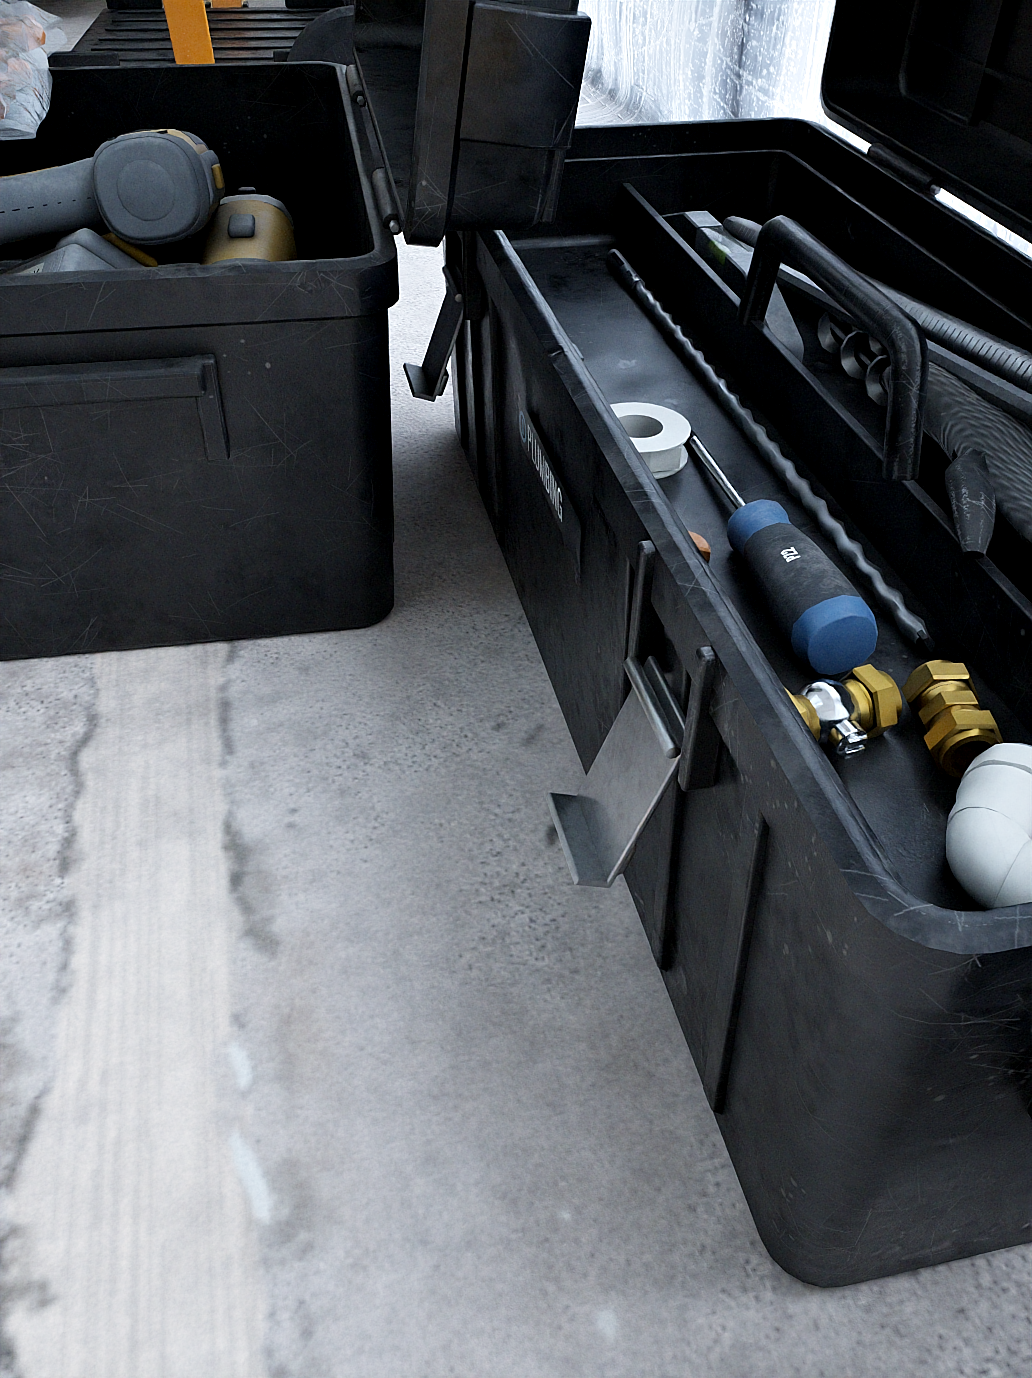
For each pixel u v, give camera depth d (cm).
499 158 54.7
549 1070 48.0
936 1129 33.7
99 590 65.9
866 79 82.6
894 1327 40.4
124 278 54.5
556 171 56.3
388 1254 42.1
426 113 52.1
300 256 97.6
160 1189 43.9
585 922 54.0
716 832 39.7
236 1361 39.3
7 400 55.9
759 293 62.4
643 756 41.4
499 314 64.5
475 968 51.9
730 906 38.1
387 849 57.3
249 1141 45.4
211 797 59.9
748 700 33.4
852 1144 34.2
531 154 55.0
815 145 82.0
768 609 47.8
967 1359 39.7
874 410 64.4
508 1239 42.6
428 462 87.6
